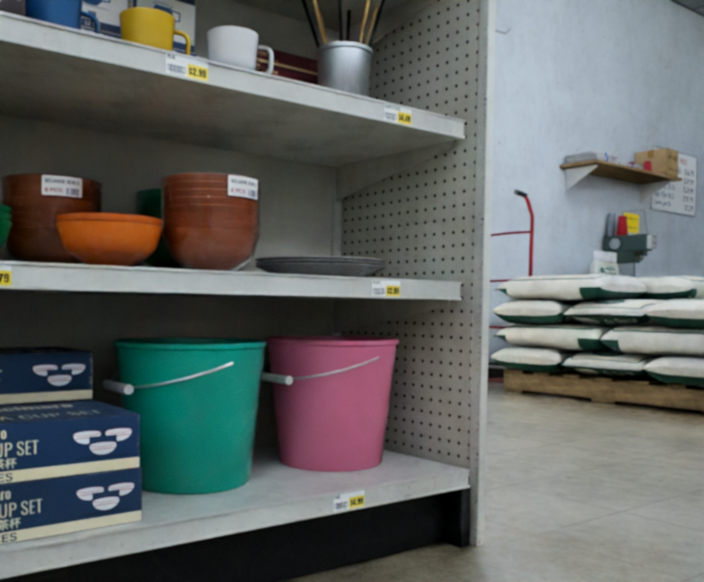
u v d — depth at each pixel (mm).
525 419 3103
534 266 5287
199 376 1161
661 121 6198
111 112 1246
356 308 1651
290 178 1632
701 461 2269
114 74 1041
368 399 1366
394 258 1587
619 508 1713
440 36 1472
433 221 1495
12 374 1106
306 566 1245
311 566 1251
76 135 1351
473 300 1416
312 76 1550
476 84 1402
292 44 1620
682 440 2639
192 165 1490
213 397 1173
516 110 5099
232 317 1560
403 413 1573
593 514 1659
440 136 1388
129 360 1185
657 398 3480
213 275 1098
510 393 4076
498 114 4992
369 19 1602
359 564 1315
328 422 1351
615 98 5790
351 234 1698
